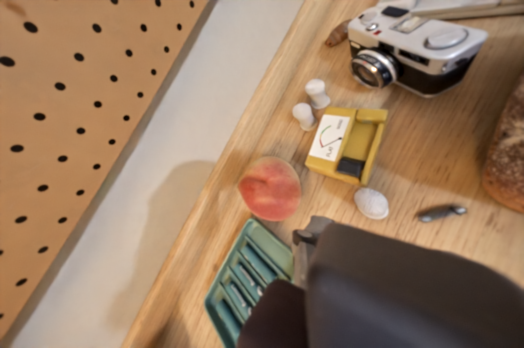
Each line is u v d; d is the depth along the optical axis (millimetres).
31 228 155
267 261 259
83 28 139
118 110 168
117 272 248
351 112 241
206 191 297
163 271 289
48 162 148
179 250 288
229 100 289
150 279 290
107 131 167
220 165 301
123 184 217
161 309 299
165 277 285
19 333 198
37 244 161
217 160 312
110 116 165
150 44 170
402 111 241
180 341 296
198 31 222
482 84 215
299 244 95
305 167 279
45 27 127
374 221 217
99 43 146
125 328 286
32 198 149
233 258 285
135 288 276
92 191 175
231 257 283
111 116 166
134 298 280
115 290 255
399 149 228
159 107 217
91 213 204
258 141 344
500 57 217
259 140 343
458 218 189
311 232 104
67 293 215
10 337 194
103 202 209
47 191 153
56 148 149
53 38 131
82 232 204
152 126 219
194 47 225
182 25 184
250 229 287
